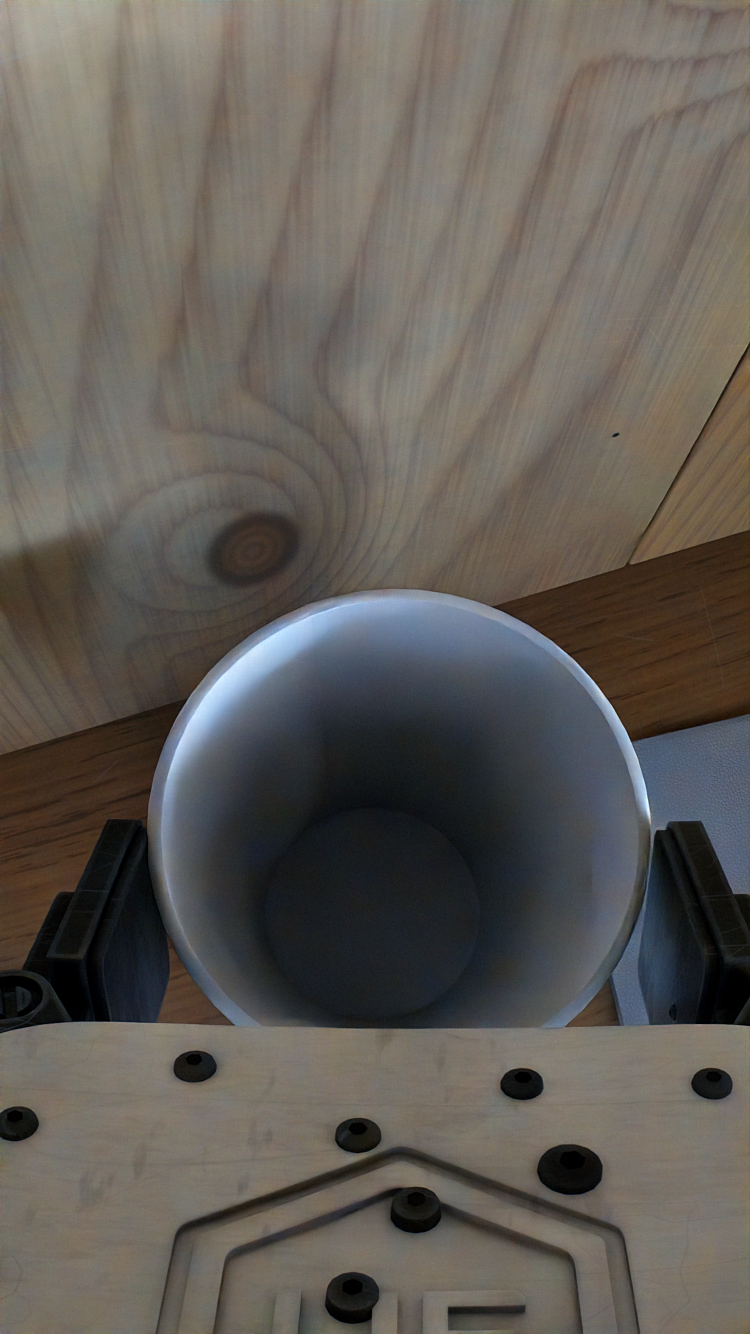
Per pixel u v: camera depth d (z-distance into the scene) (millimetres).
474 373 193
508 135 137
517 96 131
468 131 135
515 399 206
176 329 155
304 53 114
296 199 138
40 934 160
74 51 103
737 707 301
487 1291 79
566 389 208
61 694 264
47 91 107
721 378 223
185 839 189
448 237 155
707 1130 96
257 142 125
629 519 281
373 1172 92
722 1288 78
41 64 103
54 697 265
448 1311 78
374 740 242
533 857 231
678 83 135
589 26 121
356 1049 108
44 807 284
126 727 292
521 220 156
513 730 214
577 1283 80
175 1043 109
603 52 126
